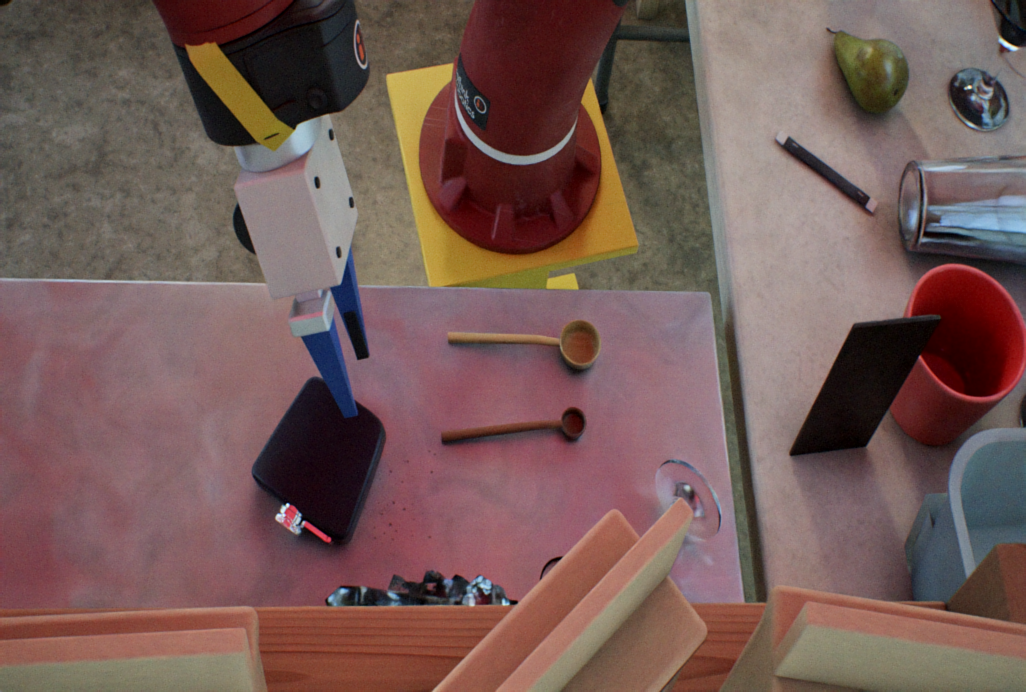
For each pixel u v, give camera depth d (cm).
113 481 103.1
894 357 100.4
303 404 103.4
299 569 101.6
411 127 143.2
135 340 108.5
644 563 35.1
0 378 105.8
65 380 106.3
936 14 134.2
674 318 115.1
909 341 98.8
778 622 38.7
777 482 109.3
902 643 35.2
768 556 106.6
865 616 35.2
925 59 131.4
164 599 99.5
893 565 107.2
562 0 117.9
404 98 144.8
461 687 36.8
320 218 76.1
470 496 105.8
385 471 105.9
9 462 102.8
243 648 33.0
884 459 111.4
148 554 100.9
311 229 76.4
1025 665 35.4
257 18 69.9
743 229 120.0
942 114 128.5
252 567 101.3
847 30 131.9
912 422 110.3
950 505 94.8
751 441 111.1
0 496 101.6
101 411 105.5
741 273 117.9
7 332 107.6
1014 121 129.1
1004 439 97.6
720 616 53.1
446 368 110.6
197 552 101.3
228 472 104.4
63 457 103.5
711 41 129.3
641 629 38.1
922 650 35.4
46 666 32.4
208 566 101.0
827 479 110.0
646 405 111.1
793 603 38.9
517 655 37.3
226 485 104.0
